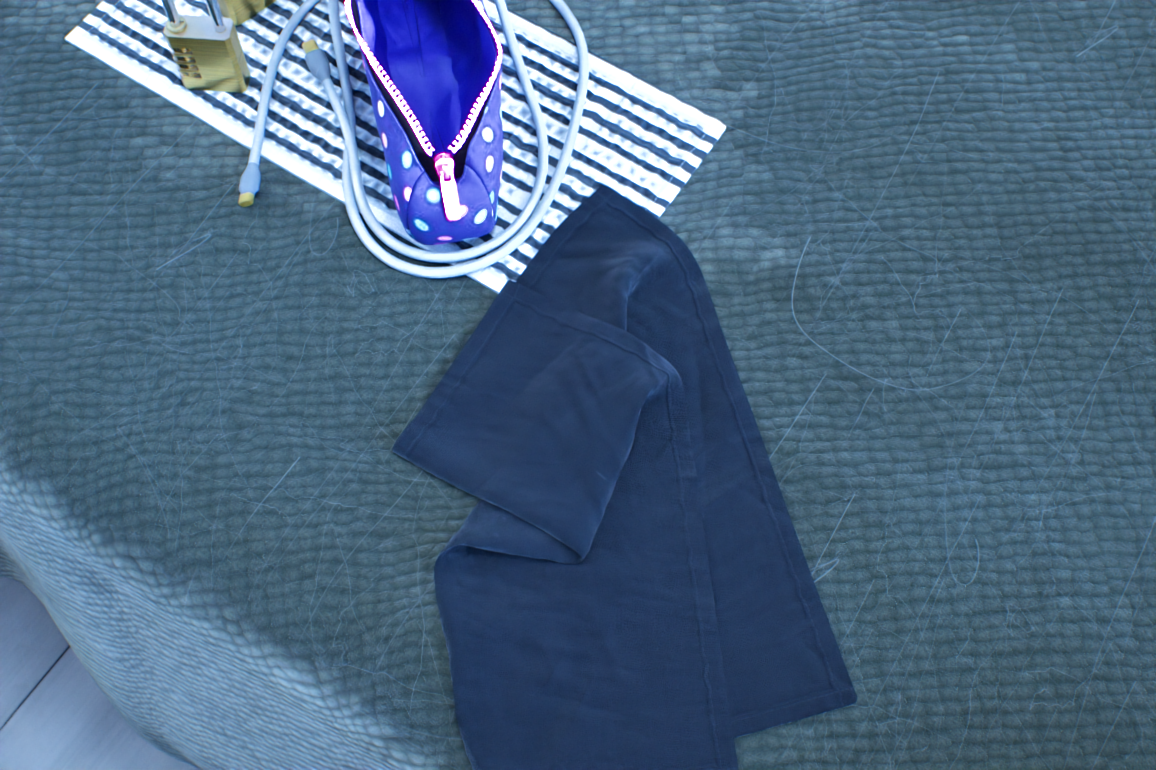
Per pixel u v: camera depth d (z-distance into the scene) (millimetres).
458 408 853
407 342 874
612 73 953
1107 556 815
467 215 863
